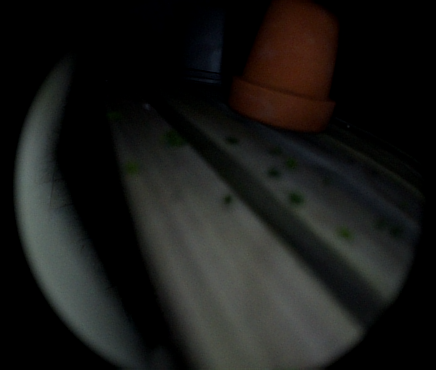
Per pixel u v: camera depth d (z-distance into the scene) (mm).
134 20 511
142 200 51
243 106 127
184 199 54
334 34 100
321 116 120
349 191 84
